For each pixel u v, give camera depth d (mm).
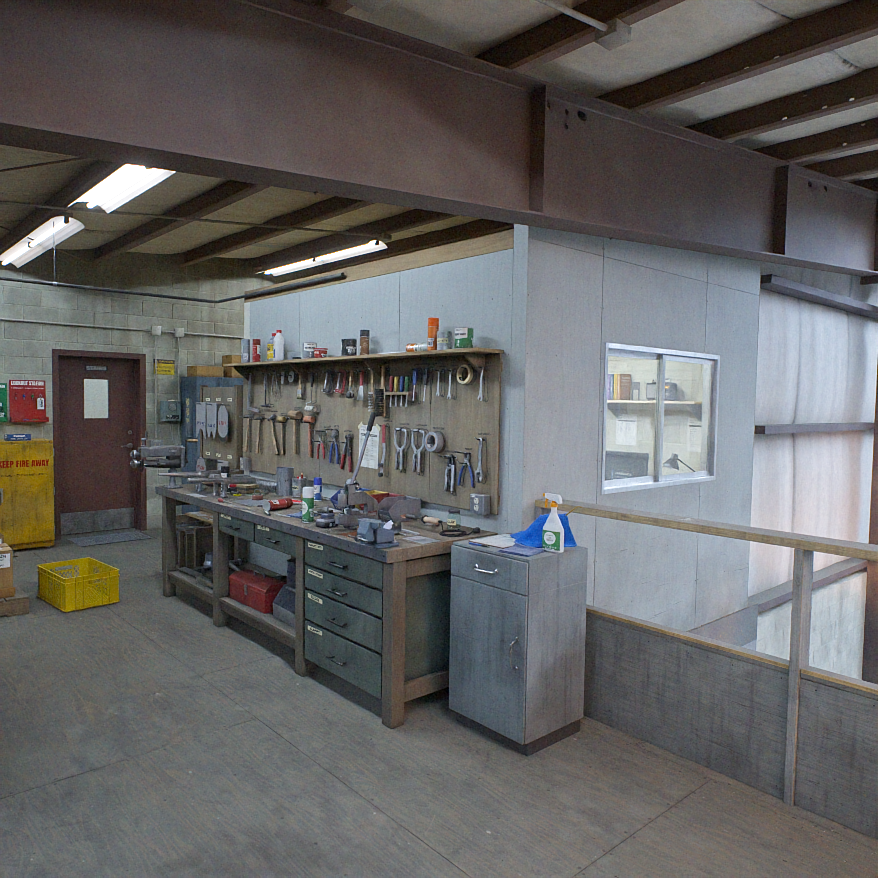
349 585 3635
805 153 4980
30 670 4037
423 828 2607
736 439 5272
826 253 5796
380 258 8665
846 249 6086
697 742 3101
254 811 2696
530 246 3634
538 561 3111
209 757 3095
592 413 4061
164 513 5538
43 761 3039
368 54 2703
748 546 5498
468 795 2830
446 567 3602
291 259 8348
